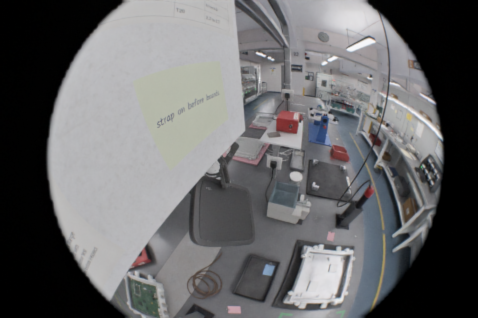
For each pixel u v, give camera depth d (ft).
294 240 1.531
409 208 1.650
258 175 2.707
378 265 1.388
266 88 25.566
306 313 0.507
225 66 0.411
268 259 1.296
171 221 1.864
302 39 7.032
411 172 1.845
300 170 2.665
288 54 2.048
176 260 1.285
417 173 1.387
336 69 17.573
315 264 1.092
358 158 6.810
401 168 3.759
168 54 0.195
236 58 0.457
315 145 3.475
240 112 0.618
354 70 10.468
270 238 1.618
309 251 1.207
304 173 2.625
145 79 0.174
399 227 1.963
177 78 0.251
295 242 1.502
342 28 3.711
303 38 6.918
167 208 0.308
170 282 0.949
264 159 3.124
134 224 0.198
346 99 12.402
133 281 0.650
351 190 2.032
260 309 0.718
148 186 0.245
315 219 1.744
